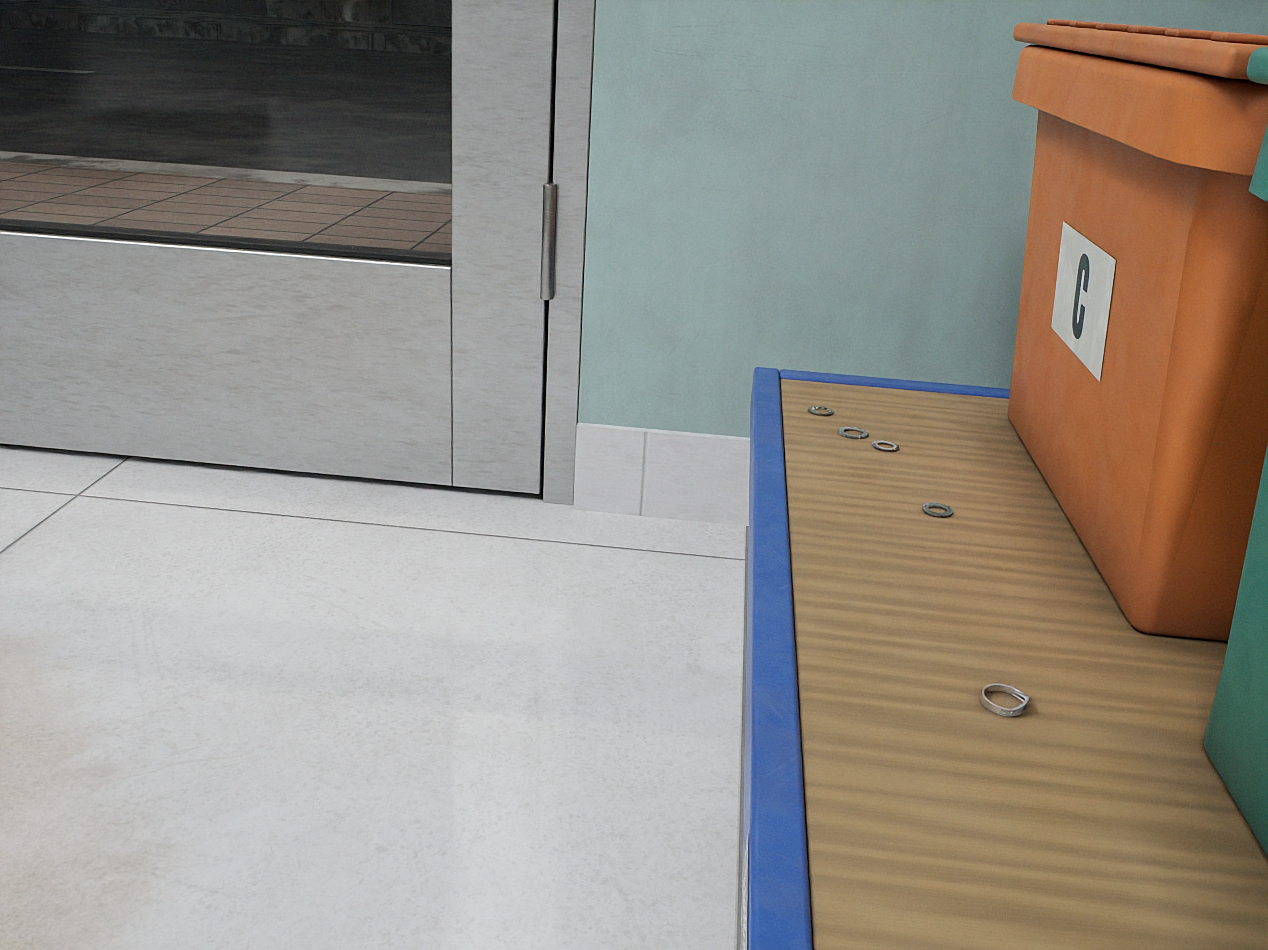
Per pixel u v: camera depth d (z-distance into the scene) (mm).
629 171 975
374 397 1077
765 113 947
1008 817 422
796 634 536
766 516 649
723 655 869
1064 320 681
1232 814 431
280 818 671
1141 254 548
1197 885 394
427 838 664
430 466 1099
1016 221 962
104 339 1079
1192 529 523
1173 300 505
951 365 1014
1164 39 489
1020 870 396
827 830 410
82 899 603
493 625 888
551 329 1036
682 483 1072
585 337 1035
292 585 926
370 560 974
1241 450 503
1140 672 522
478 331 1043
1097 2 892
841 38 919
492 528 1045
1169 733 478
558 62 947
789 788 427
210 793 687
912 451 764
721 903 631
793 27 919
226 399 1092
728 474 1064
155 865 629
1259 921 380
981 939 365
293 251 1038
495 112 967
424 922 605
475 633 876
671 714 794
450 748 743
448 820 680
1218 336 489
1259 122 433
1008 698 496
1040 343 739
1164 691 508
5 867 620
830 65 928
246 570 944
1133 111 512
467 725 768
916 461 747
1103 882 393
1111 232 594
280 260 1034
